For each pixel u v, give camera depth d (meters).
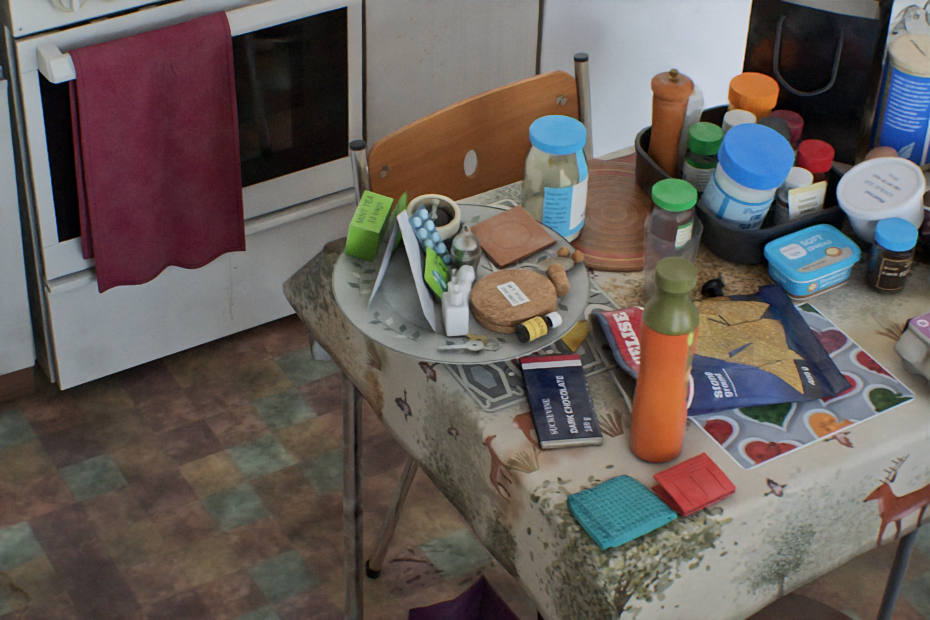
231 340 3.720
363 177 2.774
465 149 2.903
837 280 2.612
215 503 3.390
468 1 3.528
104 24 3.137
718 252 2.651
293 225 3.582
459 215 2.550
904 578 3.304
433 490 3.430
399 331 2.432
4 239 3.307
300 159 3.500
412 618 2.831
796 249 2.612
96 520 3.351
